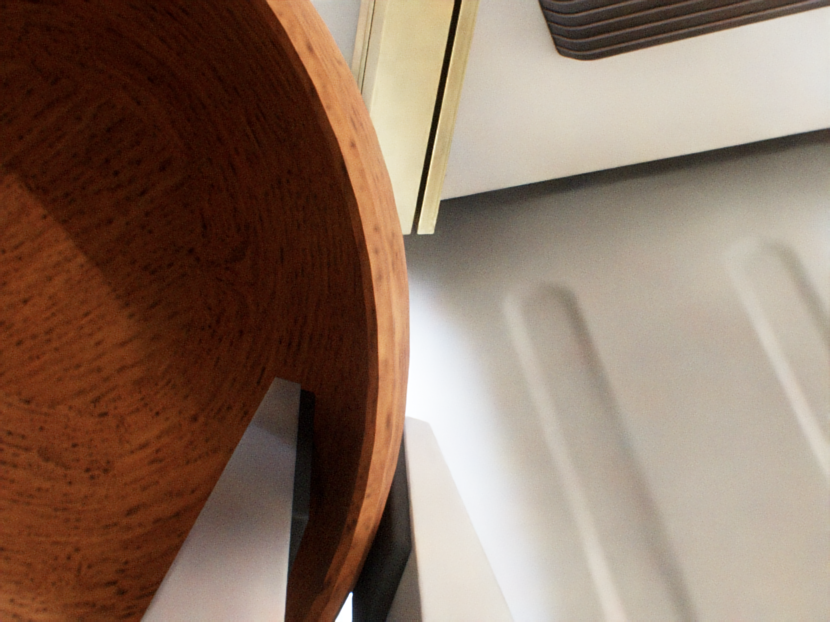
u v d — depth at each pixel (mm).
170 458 207
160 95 200
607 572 423
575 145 496
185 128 200
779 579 416
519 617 413
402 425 162
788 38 483
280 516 153
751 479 438
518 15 456
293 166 188
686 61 481
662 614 414
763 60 487
